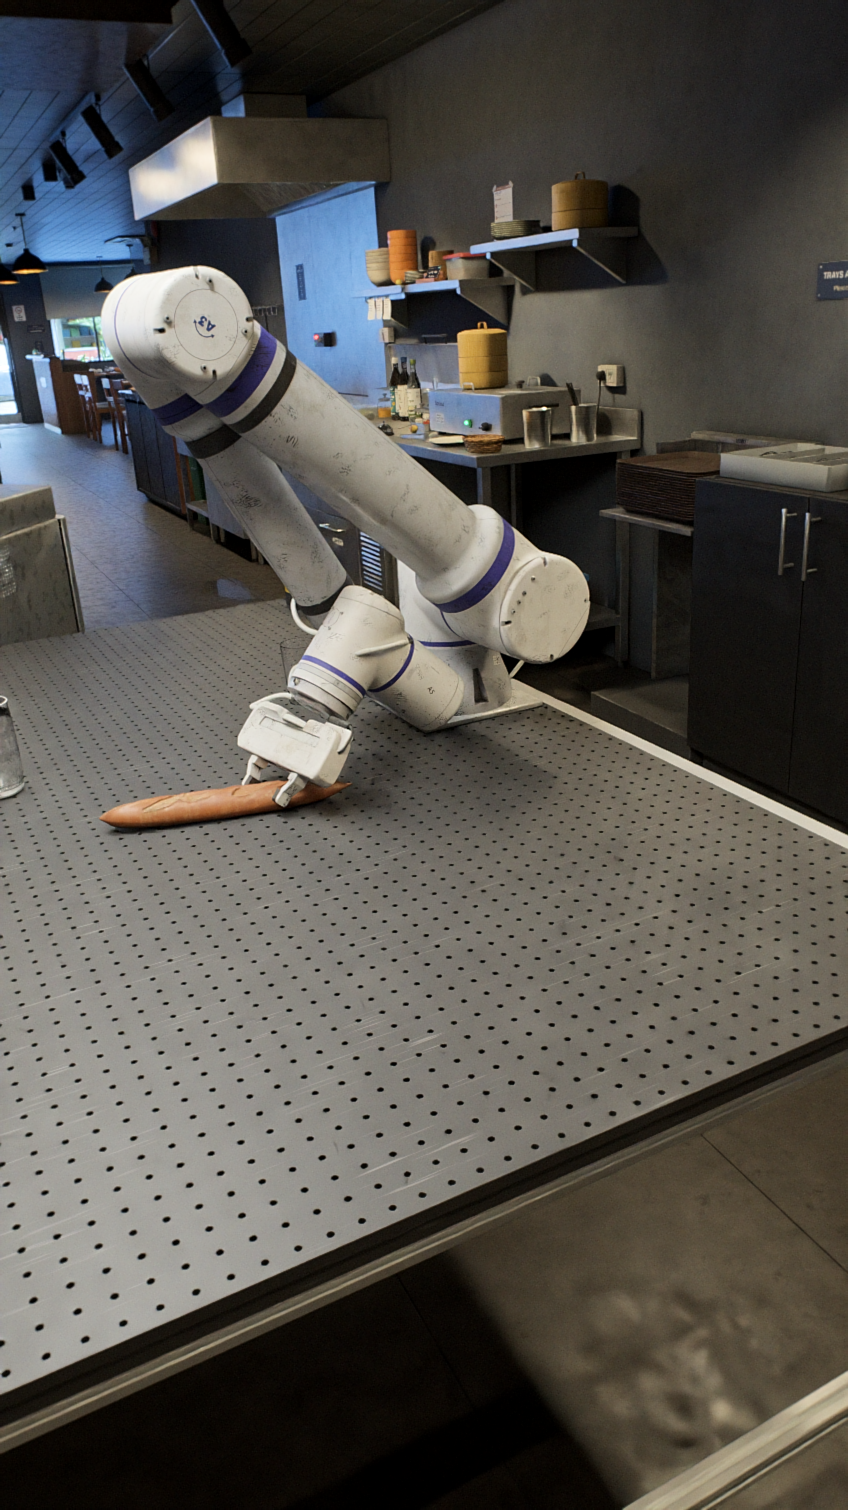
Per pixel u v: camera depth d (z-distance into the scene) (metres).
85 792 1.595
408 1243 0.821
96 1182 0.861
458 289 4.693
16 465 12.834
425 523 1.465
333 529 5.191
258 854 1.378
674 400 3.930
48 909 1.275
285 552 1.548
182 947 1.181
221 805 1.467
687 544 3.898
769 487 2.916
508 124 4.512
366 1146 0.882
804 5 3.083
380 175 5.518
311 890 1.284
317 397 1.342
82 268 18.542
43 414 17.748
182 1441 1.470
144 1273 0.775
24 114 6.024
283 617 2.479
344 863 1.343
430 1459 1.428
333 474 1.388
